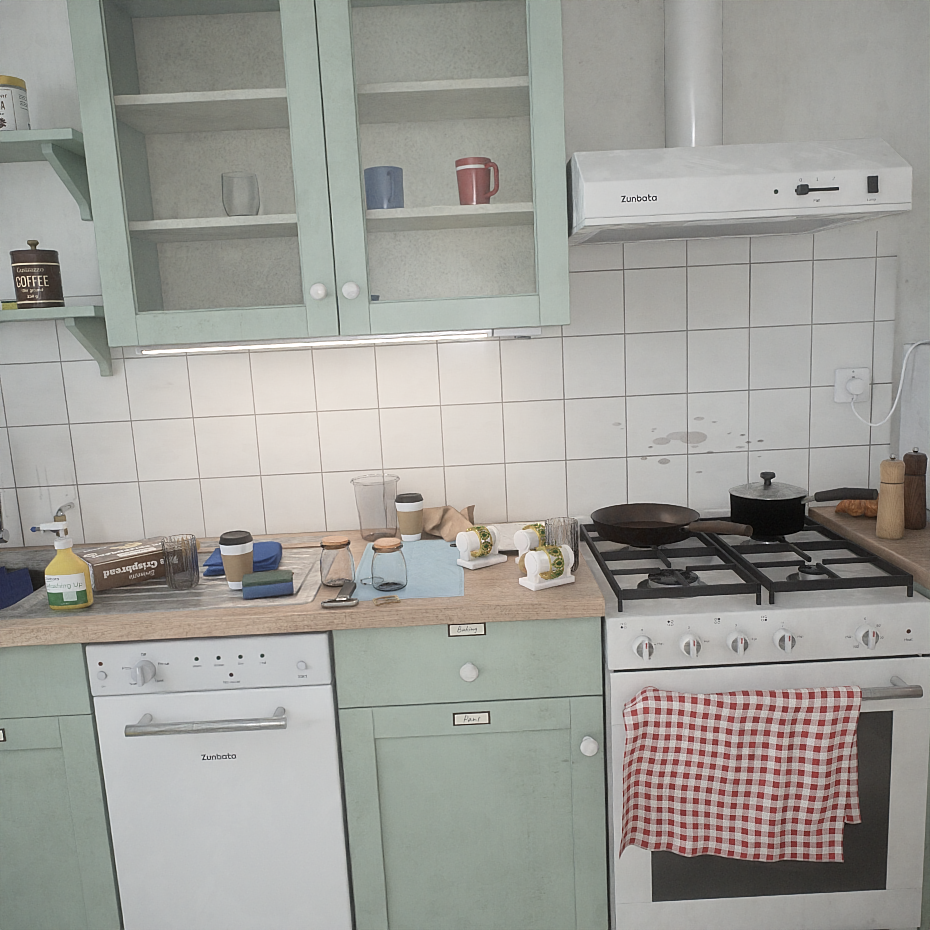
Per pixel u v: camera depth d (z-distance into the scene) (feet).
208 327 5.649
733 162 5.184
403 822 5.346
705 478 6.881
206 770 5.221
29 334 6.609
